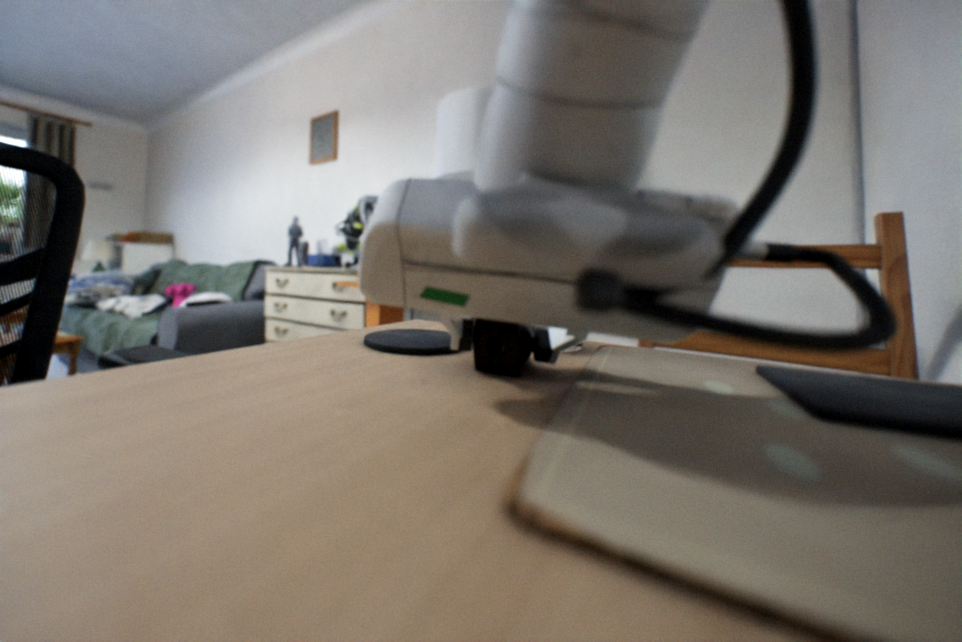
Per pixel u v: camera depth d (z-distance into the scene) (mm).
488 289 223
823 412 184
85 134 4023
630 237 128
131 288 2974
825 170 1137
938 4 738
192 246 3625
